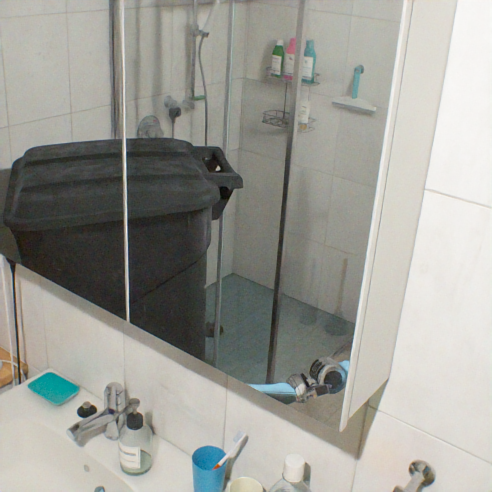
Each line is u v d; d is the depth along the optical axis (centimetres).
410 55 74.2
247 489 130.0
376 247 83.6
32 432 153.4
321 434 119.1
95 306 150.6
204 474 128.8
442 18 78.6
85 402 155.2
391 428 108.8
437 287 95.4
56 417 153.6
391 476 112.1
